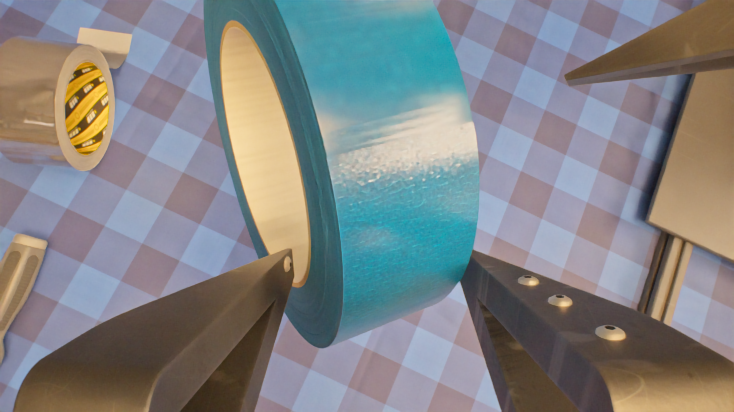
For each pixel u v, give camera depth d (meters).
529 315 0.094
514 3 0.504
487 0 0.501
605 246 0.461
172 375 0.075
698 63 0.116
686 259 0.445
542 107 0.483
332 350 0.416
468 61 0.485
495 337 0.119
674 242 0.447
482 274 0.122
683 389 0.068
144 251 0.416
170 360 0.075
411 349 0.423
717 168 0.460
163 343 0.081
